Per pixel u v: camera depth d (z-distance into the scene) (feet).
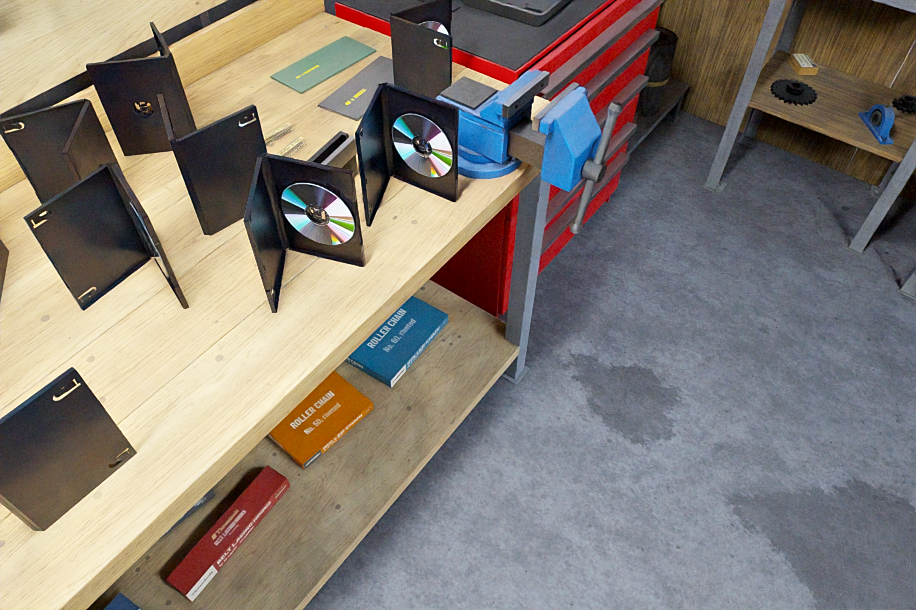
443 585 5.362
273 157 3.147
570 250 7.804
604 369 6.731
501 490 5.892
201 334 3.254
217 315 3.331
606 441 6.210
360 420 5.688
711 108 9.356
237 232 3.714
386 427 5.647
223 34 4.682
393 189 3.955
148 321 3.302
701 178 8.675
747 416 6.391
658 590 5.345
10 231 3.706
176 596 4.740
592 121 3.667
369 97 4.540
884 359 6.831
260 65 4.827
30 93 3.782
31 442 2.355
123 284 3.458
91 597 2.553
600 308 7.243
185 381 3.077
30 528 2.619
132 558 2.656
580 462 6.071
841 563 5.481
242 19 4.753
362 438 5.578
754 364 6.784
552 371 6.710
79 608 2.523
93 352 3.177
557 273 7.568
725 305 7.287
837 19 7.690
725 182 8.629
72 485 2.618
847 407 6.458
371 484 5.316
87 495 2.713
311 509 5.176
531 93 3.690
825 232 8.048
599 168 3.667
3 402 2.992
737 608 5.255
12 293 3.411
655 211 8.253
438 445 5.610
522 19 5.216
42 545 2.576
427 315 6.287
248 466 5.403
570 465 6.051
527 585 5.367
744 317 7.180
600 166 3.672
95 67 3.682
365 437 5.584
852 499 5.846
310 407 5.651
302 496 5.244
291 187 3.256
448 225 3.761
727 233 8.016
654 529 5.672
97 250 3.278
